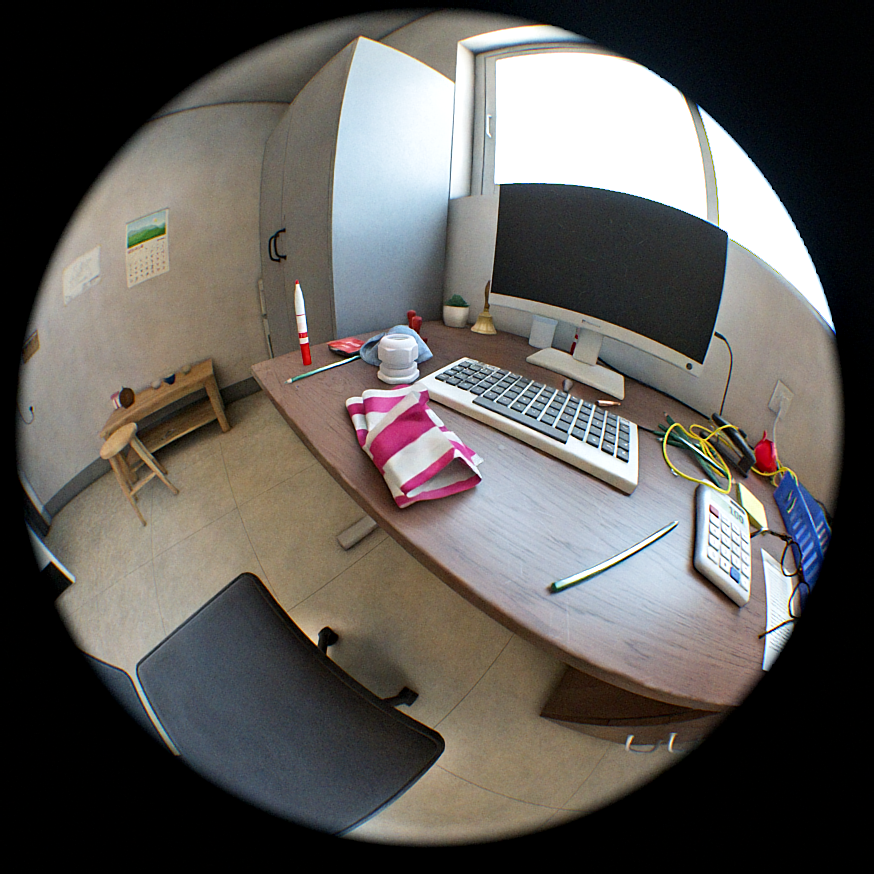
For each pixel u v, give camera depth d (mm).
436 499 184
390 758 110
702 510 139
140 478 850
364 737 135
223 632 206
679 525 145
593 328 416
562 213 334
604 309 381
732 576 69
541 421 256
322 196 403
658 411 349
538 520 168
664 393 432
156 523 672
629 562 128
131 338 762
